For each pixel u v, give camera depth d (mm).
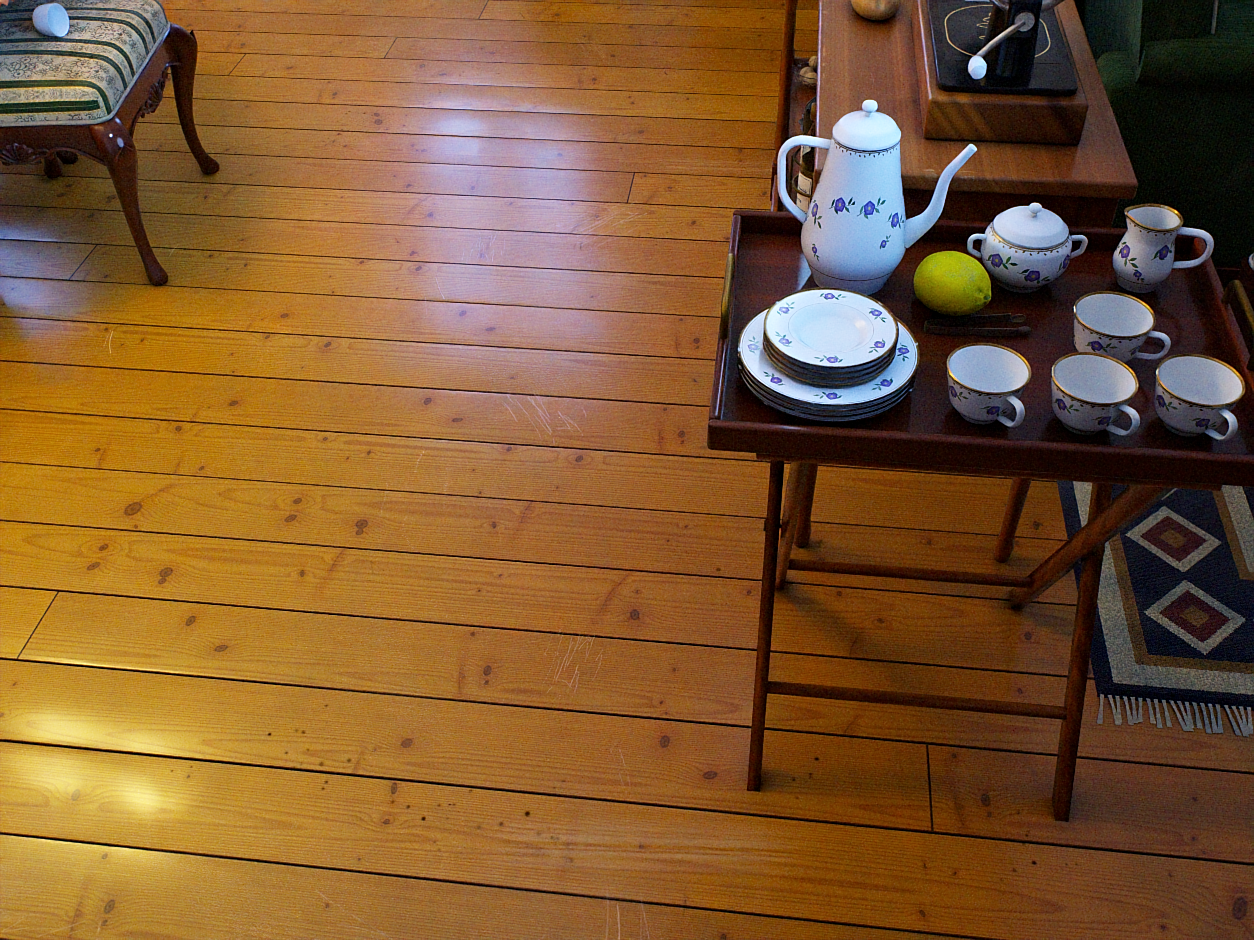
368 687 1873
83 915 1609
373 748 1791
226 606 1999
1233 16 2107
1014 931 1568
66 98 2406
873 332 1312
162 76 2706
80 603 2009
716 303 2595
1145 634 1909
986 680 1860
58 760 1787
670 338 2508
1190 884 1611
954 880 1621
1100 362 1296
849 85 1740
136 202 2568
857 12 1903
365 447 2279
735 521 2119
